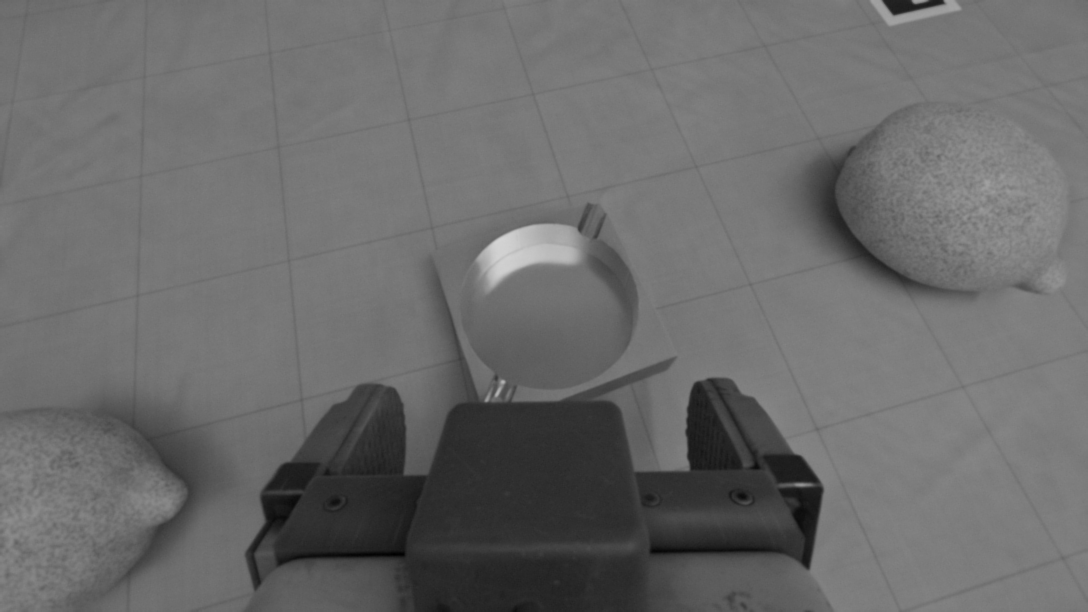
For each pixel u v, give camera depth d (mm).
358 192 298
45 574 176
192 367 259
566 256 279
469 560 70
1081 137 313
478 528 72
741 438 138
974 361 260
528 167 305
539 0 358
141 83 329
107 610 219
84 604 195
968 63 336
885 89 328
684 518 103
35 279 277
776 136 314
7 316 269
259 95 326
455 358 261
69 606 188
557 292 271
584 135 314
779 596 86
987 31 347
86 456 190
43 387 255
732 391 158
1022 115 320
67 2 357
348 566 93
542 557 70
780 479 120
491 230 289
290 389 255
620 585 71
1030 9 355
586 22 350
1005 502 235
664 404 252
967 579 224
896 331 266
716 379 165
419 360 260
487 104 323
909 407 252
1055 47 341
